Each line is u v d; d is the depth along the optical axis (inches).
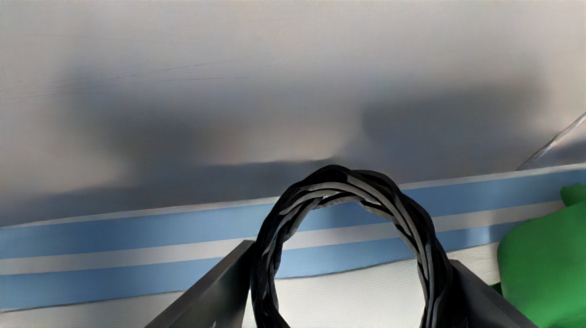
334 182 5.42
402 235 5.60
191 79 10.36
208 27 8.69
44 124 11.35
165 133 12.84
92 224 10.40
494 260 10.38
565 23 9.64
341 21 9.00
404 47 10.14
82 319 9.39
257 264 4.96
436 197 11.08
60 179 15.13
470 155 18.04
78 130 11.95
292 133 13.91
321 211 10.79
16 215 18.38
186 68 9.91
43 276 9.78
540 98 13.50
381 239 10.55
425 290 5.10
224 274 3.92
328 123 13.53
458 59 10.86
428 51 10.39
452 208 10.97
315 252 10.35
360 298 9.88
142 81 10.16
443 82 11.91
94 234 10.28
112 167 14.73
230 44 9.29
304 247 10.39
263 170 16.77
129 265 10.02
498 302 3.39
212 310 3.57
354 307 9.79
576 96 13.60
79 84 9.88
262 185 18.46
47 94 10.04
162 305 9.64
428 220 4.87
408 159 17.57
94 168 14.61
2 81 9.22
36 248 10.05
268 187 18.82
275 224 5.28
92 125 11.80
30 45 8.29
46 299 9.57
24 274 9.77
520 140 17.04
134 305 9.60
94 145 12.97
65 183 15.55
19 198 16.42
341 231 10.59
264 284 4.80
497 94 12.94
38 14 7.54
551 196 11.24
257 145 14.46
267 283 5.24
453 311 4.54
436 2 8.70
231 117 12.40
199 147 14.07
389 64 10.77
